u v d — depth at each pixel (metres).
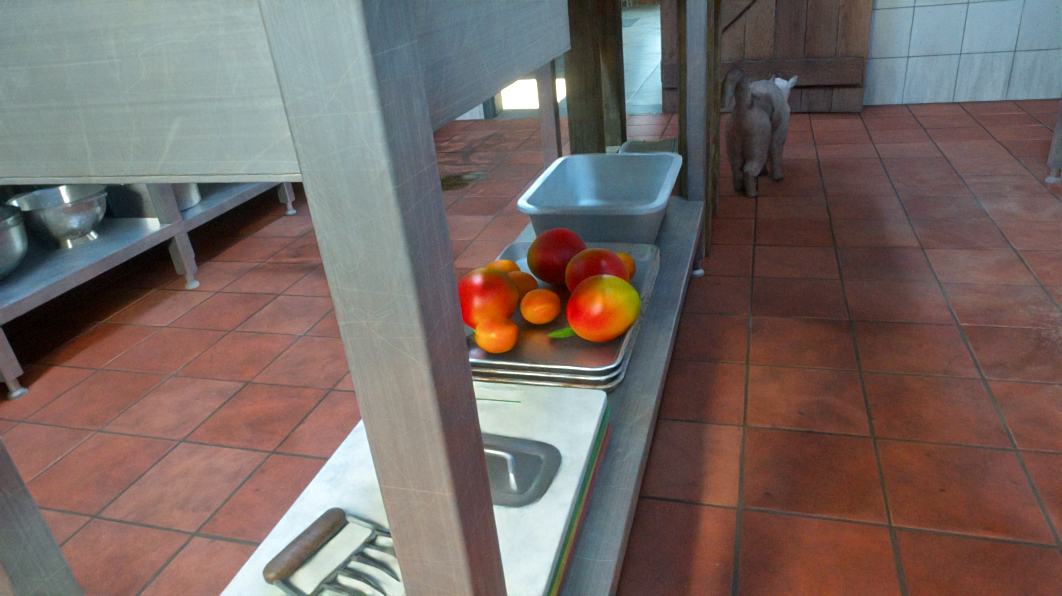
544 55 0.576
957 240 1.831
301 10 0.237
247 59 0.302
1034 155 2.376
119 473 1.287
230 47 0.302
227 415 1.426
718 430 1.230
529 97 4.211
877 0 3.029
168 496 1.216
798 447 1.169
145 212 2.127
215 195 2.316
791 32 3.063
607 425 0.917
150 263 2.271
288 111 0.256
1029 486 1.042
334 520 0.718
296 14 0.239
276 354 1.636
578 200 1.736
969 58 3.030
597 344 1.072
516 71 0.513
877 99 3.201
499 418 0.876
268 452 1.303
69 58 0.328
